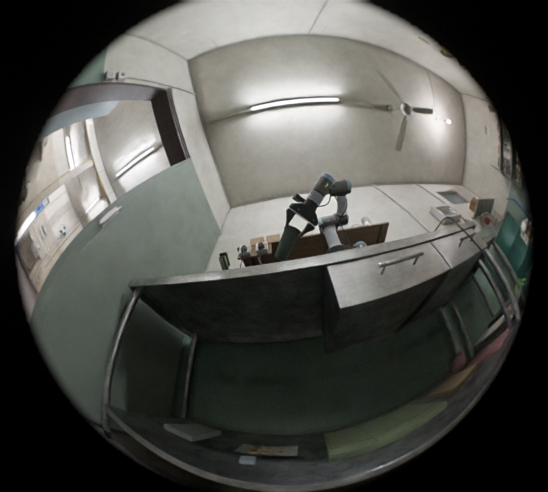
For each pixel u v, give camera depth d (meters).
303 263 0.463
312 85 1.402
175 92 0.977
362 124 1.705
